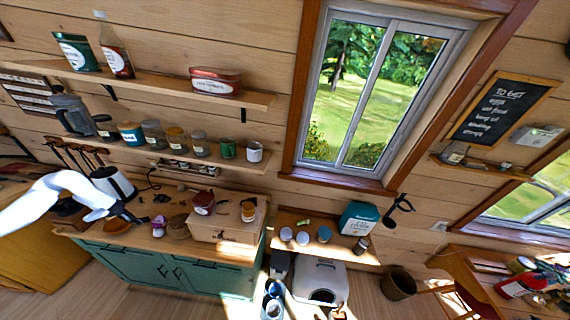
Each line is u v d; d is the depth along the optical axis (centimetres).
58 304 126.9
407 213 119.0
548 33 58.1
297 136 91.7
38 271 120.6
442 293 169.1
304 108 90.4
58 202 81.8
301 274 135.5
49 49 78.0
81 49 61.8
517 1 53.4
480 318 135.8
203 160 82.9
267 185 116.7
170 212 105.1
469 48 66.3
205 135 80.1
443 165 81.6
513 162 87.8
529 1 53.0
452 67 72.6
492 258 127.3
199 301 139.6
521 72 65.2
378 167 109.7
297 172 108.6
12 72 84.9
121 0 64.6
